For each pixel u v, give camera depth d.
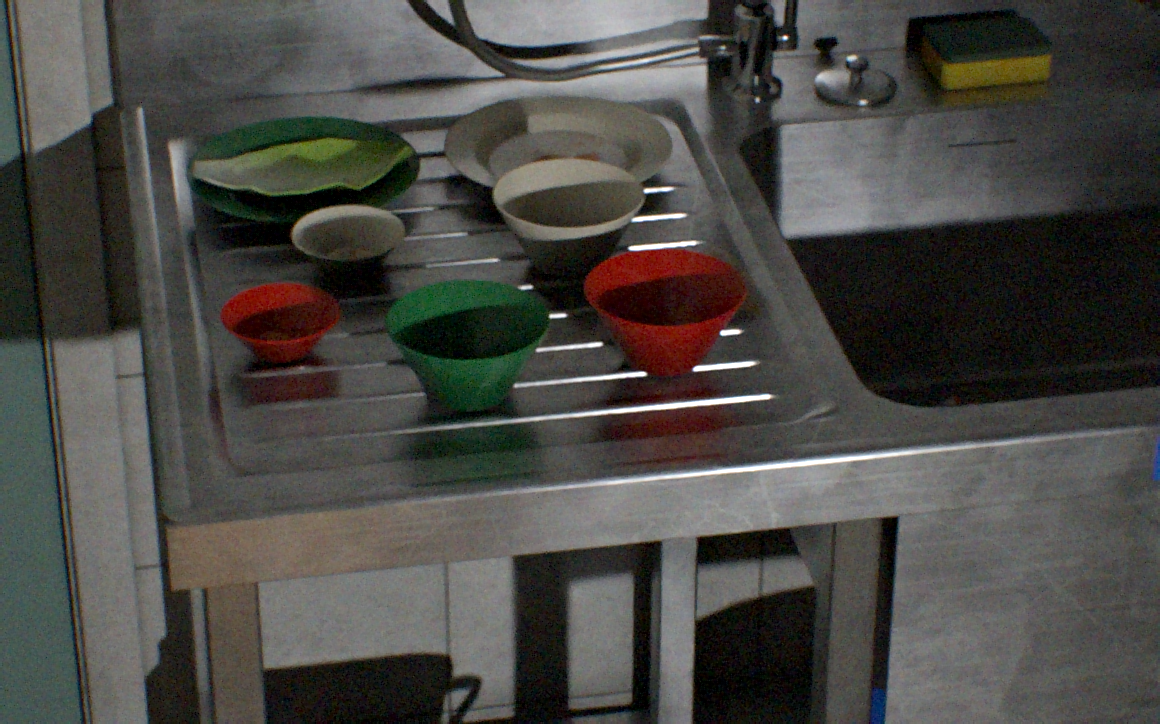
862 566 1.944
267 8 2.297
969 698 1.993
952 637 1.963
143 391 2.472
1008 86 2.353
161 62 2.303
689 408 1.926
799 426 1.894
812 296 2.047
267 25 2.304
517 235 2.062
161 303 2.036
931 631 1.957
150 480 2.519
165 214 2.156
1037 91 2.344
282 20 2.304
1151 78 2.366
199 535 1.803
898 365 2.421
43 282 2.402
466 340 1.962
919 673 1.973
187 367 1.961
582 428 1.904
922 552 1.921
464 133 2.251
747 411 1.923
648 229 2.149
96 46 2.305
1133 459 1.907
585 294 1.945
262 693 1.907
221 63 2.313
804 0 2.380
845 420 1.901
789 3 2.311
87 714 2.632
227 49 2.308
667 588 2.597
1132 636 1.991
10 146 2.337
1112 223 2.395
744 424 1.909
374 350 1.993
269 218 2.124
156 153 2.246
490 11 2.333
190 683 2.636
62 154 2.332
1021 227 2.381
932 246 2.374
